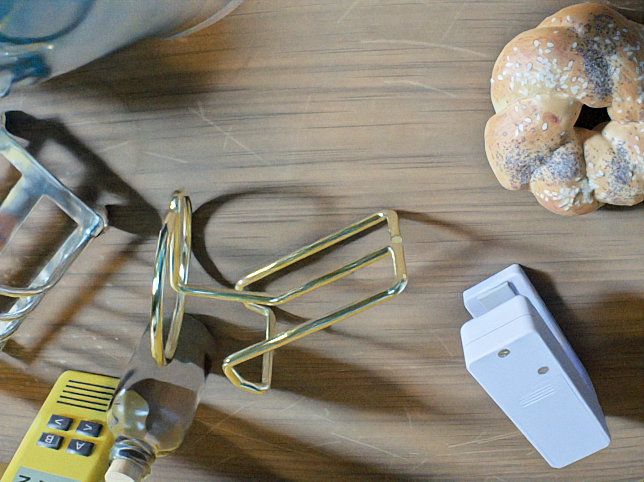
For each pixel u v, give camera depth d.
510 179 0.248
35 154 0.291
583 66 0.213
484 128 0.260
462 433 0.350
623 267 0.285
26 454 0.298
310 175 0.281
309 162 0.278
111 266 0.319
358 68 0.254
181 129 0.277
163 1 0.077
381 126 0.266
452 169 0.271
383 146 0.270
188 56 0.259
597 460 0.353
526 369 0.253
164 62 0.262
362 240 0.294
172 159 0.284
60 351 0.356
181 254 0.303
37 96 0.275
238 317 0.325
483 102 0.255
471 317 0.309
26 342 0.356
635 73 0.211
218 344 0.336
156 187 0.293
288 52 0.254
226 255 0.307
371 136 0.268
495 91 0.238
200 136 0.277
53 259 0.300
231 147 0.278
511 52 0.227
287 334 0.254
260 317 0.323
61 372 0.365
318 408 0.352
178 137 0.279
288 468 0.382
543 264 0.289
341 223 0.291
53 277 0.255
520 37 0.227
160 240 0.234
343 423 0.356
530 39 0.223
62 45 0.056
